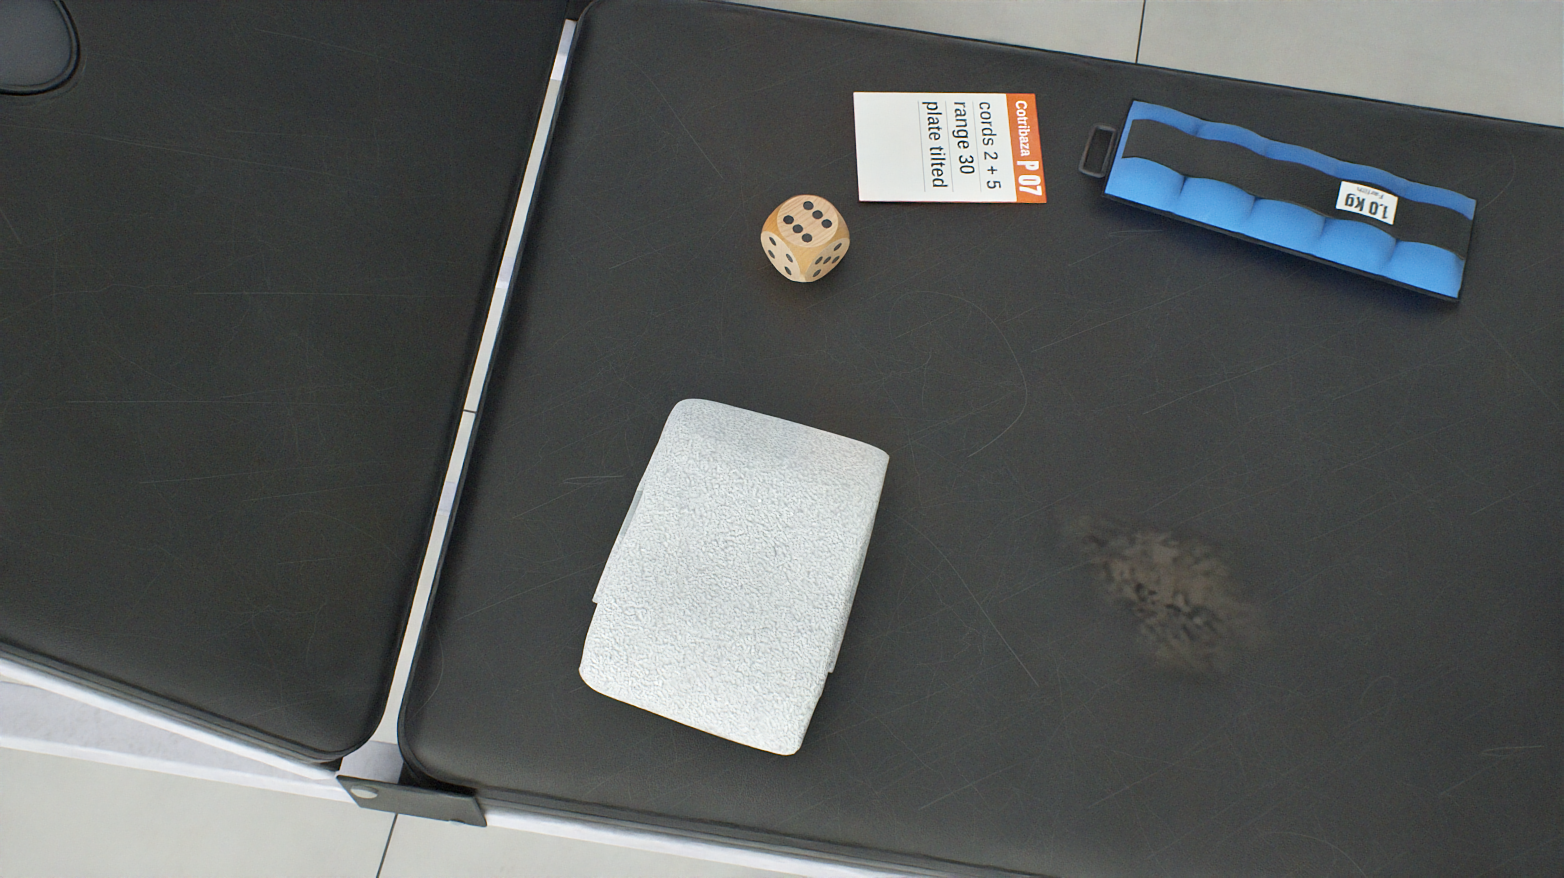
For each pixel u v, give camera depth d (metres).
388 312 1.181
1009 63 1.383
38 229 0.995
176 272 1.060
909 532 1.199
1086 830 1.113
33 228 0.993
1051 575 1.190
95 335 1.010
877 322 1.272
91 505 0.988
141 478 1.015
